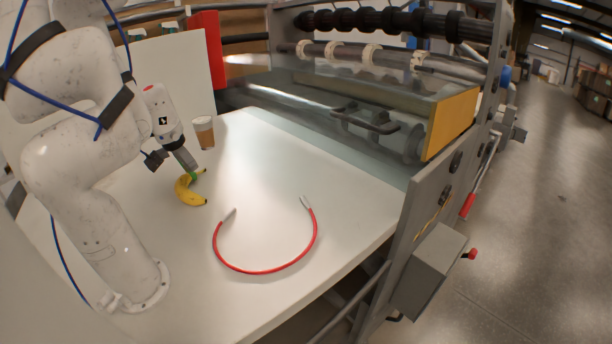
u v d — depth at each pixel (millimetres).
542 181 2212
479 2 546
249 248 447
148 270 329
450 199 768
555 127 3991
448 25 748
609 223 1429
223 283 379
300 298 359
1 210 65
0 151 997
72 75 179
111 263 263
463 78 704
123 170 709
